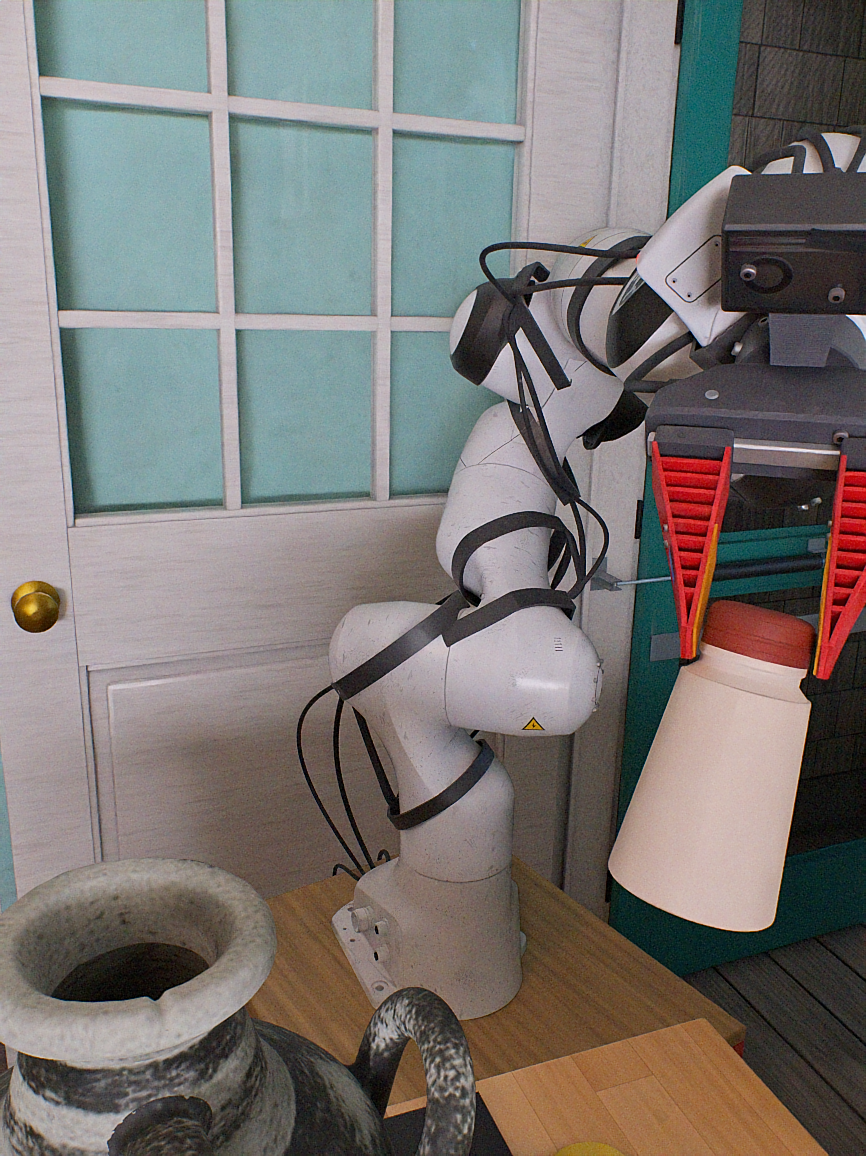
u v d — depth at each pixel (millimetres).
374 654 870
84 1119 298
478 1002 929
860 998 2007
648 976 993
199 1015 290
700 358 488
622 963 1012
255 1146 324
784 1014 1957
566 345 904
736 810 332
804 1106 1732
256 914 333
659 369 562
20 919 326
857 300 386
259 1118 330
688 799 337
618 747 1864
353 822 1096
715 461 400
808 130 529
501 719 849
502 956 944
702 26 1495
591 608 1750
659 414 426
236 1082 323
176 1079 305
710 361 484
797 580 1875
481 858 900
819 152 501
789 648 337
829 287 385
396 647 857
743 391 423
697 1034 648
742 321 460
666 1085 605
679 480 400
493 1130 565
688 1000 960
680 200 1559
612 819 1906
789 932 2140
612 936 1055
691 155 1546
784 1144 564
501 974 943
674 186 1565
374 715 889
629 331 564
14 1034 282
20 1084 311
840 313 395
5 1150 313
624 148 1541
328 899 1107
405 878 934
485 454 958
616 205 1550
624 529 1730
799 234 368
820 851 2134
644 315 555
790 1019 1943
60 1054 279
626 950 1032
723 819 332
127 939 353
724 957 2077
